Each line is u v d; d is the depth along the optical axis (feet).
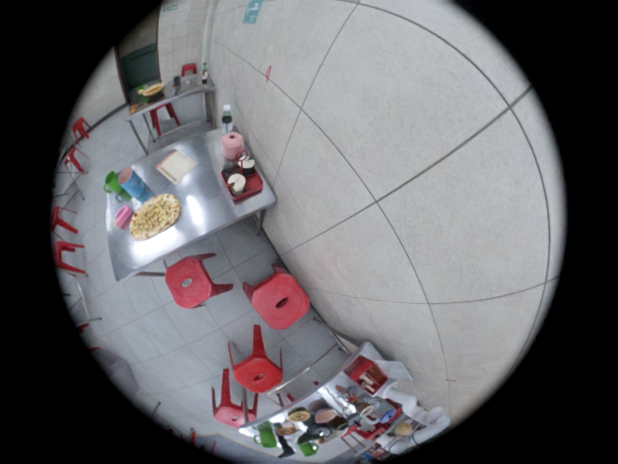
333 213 1.354
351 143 0.879
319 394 1.158
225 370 2.176
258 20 0.655
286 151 1.514
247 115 1.898
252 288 2.321
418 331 0.957
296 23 0.524
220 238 3.754
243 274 3.652
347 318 2.221
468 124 0.307
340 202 1.218
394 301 1.132
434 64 0.262
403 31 0.230
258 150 2.093
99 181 1.832
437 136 0.460
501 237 0.304
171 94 2.052
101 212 1.798
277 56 0.880
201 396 1.318
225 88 2.229
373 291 1.339
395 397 0.938
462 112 0.302
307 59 0.724
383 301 1.274
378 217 0.969
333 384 1.300
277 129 1.456
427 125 0.474
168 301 2.439
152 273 1.658
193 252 3.289
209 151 2.006
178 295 1.769
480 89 0.165
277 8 0.446
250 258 3.898
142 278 2.251
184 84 2.339
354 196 1.069
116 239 0.907
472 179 0.394
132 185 1.073
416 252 0.806
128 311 1.532
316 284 2.619
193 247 3.336
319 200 1.439
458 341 0.543
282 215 2.407
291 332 3.452
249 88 1.508
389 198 0.839
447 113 0.364
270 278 2.409
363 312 1.685
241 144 1.970
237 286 3.462
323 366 3.213
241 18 0.730
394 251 0.959
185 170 1.729
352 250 1.355
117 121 2.512
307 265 2.518
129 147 2.925
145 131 3.464
